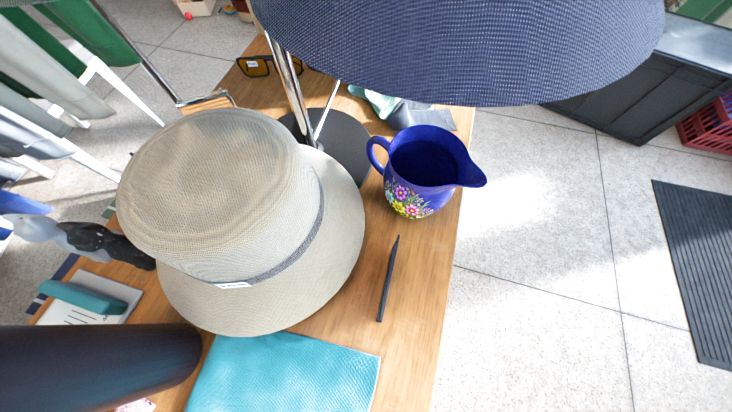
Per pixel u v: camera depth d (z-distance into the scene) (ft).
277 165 0.689
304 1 0.397
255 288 0.824
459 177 0.970
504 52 0.346
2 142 1.300
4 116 1.169
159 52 5.704
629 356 3.062
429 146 1.116
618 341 3.133
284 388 0.934
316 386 0.936
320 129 1.392
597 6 0.346
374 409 0.920
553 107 4.792
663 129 4.059
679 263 3.541
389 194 1.055
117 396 0.675
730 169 4.246
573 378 2.968
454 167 1.072
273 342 0.985
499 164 4.311
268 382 0.941
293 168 0.697
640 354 3.070
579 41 0.354
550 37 0.345
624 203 3.974
